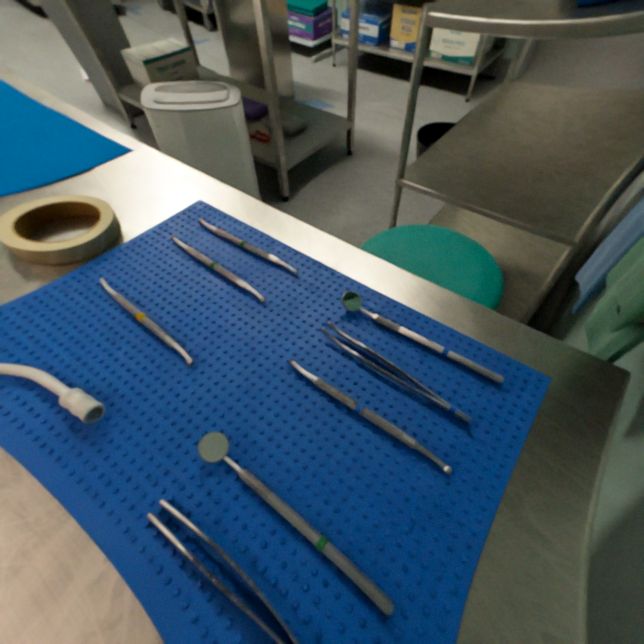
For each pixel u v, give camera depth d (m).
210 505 0.264
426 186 1.129
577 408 0.312
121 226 0.464
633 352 0.552
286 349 0.344
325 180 2.176
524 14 0.803
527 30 0.785
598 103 1.413
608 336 0.412
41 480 0.278
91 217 0.475
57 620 0.238
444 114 2.691
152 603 0.235
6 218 0.437
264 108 2.235
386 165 2.275
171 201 0.498
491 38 2.786
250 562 0.243
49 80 2.854
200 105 1.545
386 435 0.294
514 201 1.075
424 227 0.918
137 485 0.272
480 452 0.286
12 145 0.564
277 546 0.248
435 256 0.845
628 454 0.412
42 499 0.274
